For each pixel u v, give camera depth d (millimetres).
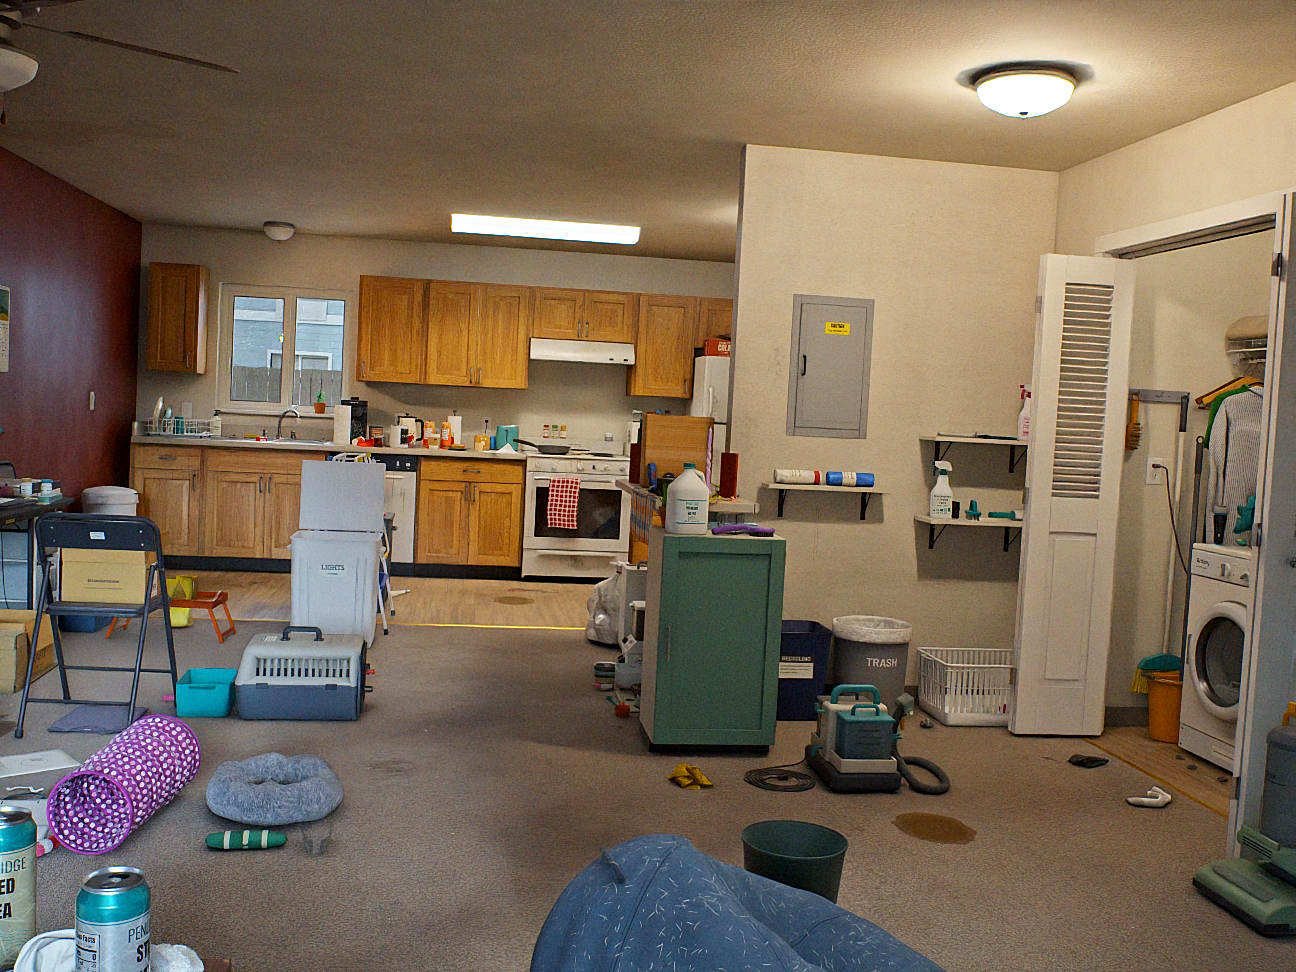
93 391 7630
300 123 5156
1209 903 3219
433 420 8950
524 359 8687
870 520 5313
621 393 9142
